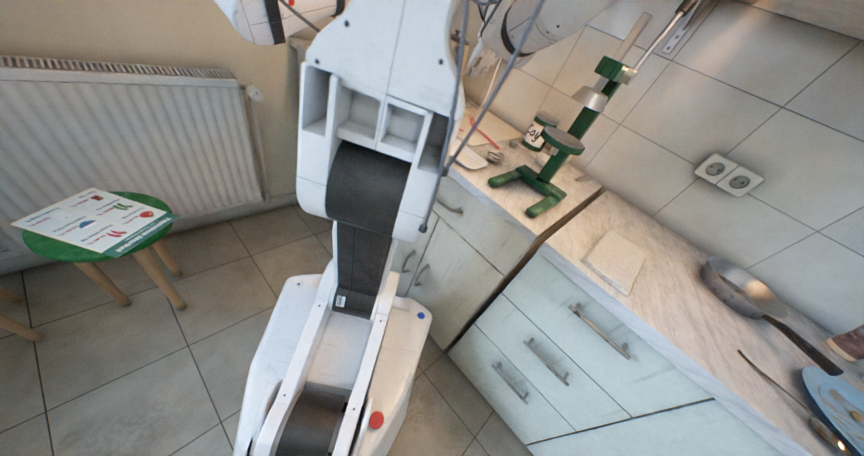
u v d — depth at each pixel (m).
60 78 0.717
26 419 0.772
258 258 1.342
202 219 1.343
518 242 0.717
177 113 0.925
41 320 0.929
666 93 0.825
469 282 0.911
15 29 0.693
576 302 0.658
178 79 0.870
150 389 0.895
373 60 0.302
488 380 1.032
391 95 0.331
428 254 1.014
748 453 0.522
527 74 1.075
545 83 1.043
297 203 1.680
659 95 0.837
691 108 0.800
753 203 0.783
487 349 0.967
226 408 0.922
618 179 0.991
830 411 0.523
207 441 0.854
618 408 0.684
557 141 0.628
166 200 1.080
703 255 0.868
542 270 0.692
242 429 0.629
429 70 0.304
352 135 0.355
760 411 0.474
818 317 0.776
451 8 0.275
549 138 0.637
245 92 1.118
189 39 0.911
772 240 0.784
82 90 0.757
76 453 0.759
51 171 0.818
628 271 0.642
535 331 0.781
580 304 0.651
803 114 0.672
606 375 0.673
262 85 1.142
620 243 0.724
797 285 0.782
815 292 0.763
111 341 0.949
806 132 0.678
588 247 0.678
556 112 1.052
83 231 0.759
